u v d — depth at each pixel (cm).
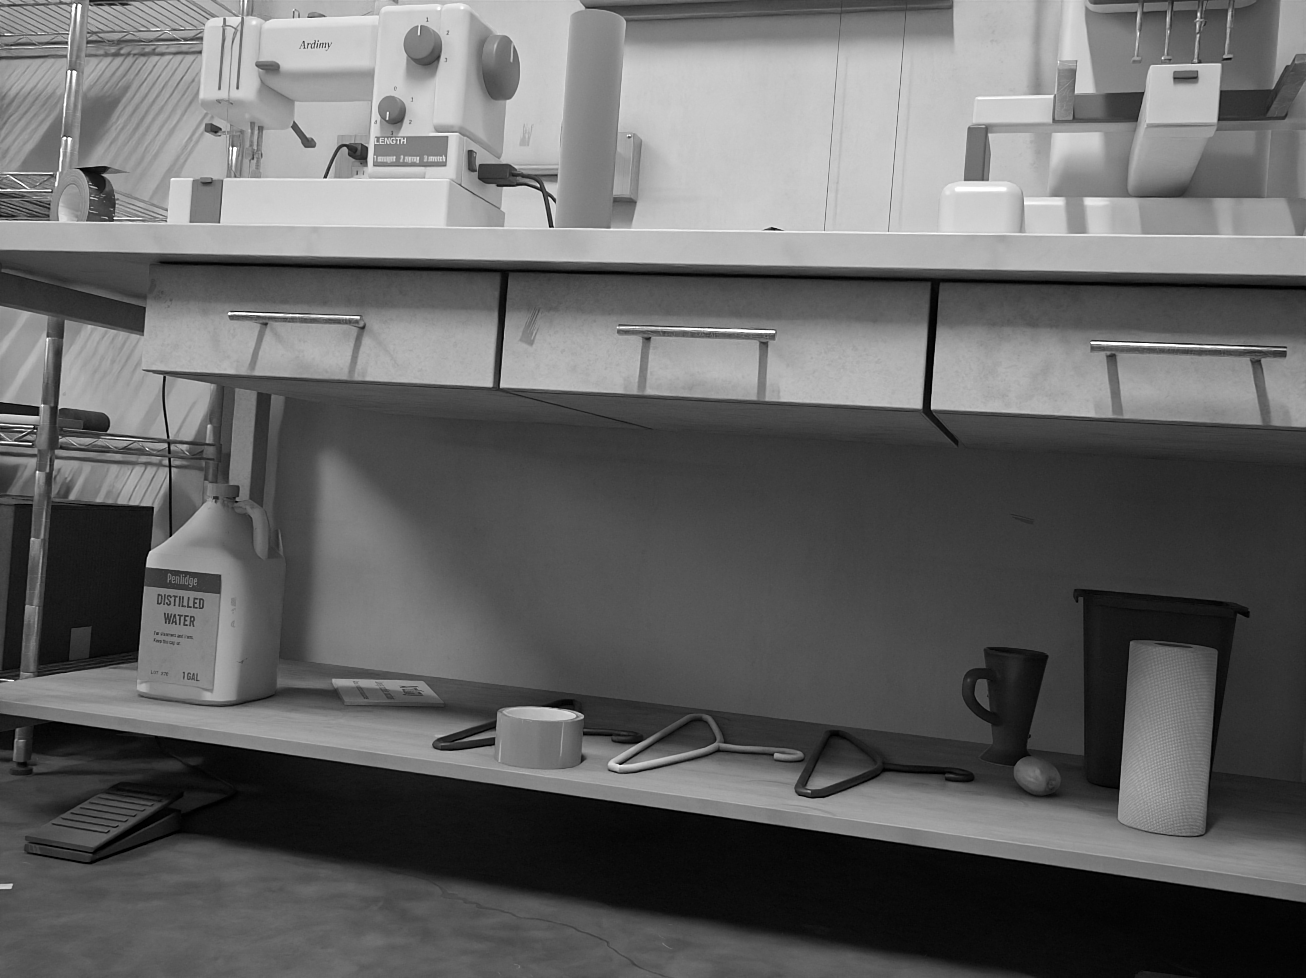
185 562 175.1
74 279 180.8
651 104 216.7
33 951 126.6
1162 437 143.0
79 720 165.0
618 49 144.4
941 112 203.1
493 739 161.9
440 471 225.7
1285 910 172.8
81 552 217.3
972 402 130.4
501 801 200.2
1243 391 123.3
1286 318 122.4
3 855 155.8
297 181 157.1
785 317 136.0
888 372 132.8
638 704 202.2
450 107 153.2
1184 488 191.5
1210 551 190.3
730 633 210.3
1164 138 139.4
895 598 203.0
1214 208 152.4
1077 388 127.6
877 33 206.3
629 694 214.8
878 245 129.5
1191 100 134.1
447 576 224.8
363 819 183.8
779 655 207.9
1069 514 196.0
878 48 206.2
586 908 151.7
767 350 136.5
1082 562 195.3
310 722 168.2
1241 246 120.0
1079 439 155.8
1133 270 122.6
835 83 199.3
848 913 157.2
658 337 139.9
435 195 151.8
